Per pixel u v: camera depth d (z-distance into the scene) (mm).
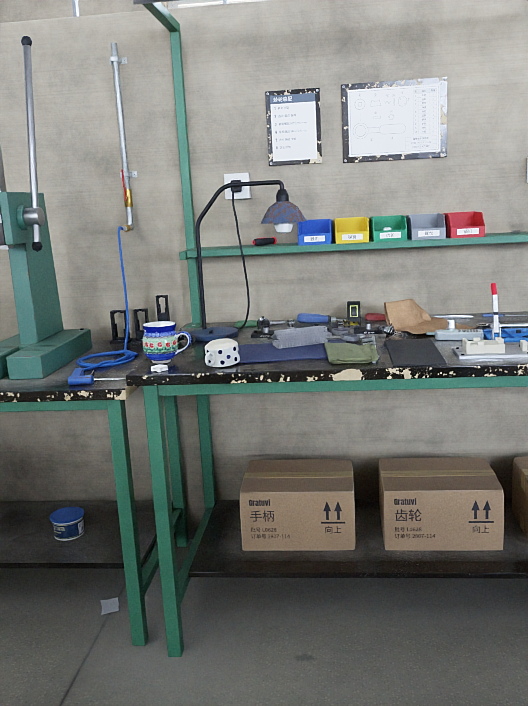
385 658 1949
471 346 1774
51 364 2062
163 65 2329
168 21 2140
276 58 2290
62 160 2432
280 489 2194
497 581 2299
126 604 2284
